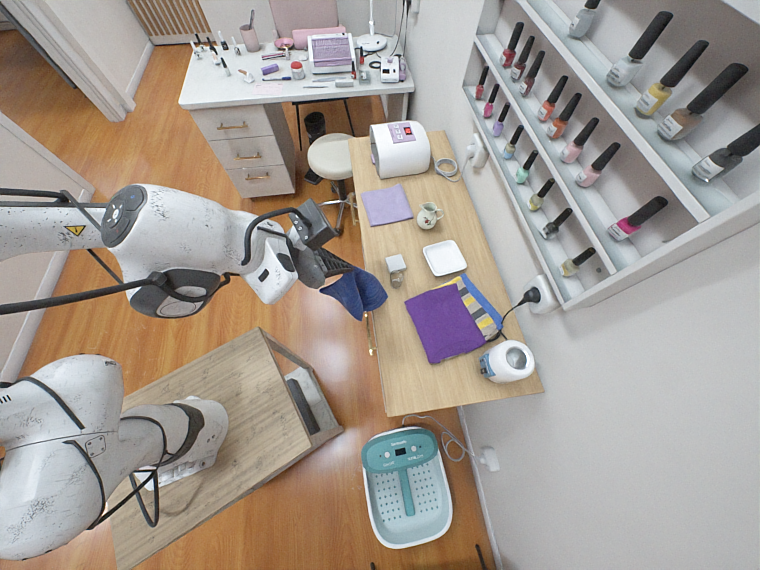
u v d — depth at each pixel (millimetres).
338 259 564
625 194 425
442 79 1099
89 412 392
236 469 663
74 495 352
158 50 2976
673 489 415
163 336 1595
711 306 342
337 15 1934
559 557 723
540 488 771
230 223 329
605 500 547
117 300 1692
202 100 1341
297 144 2328
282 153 1710
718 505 361
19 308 194
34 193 301
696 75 325
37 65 2832
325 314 1660
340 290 665
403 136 930
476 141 812
